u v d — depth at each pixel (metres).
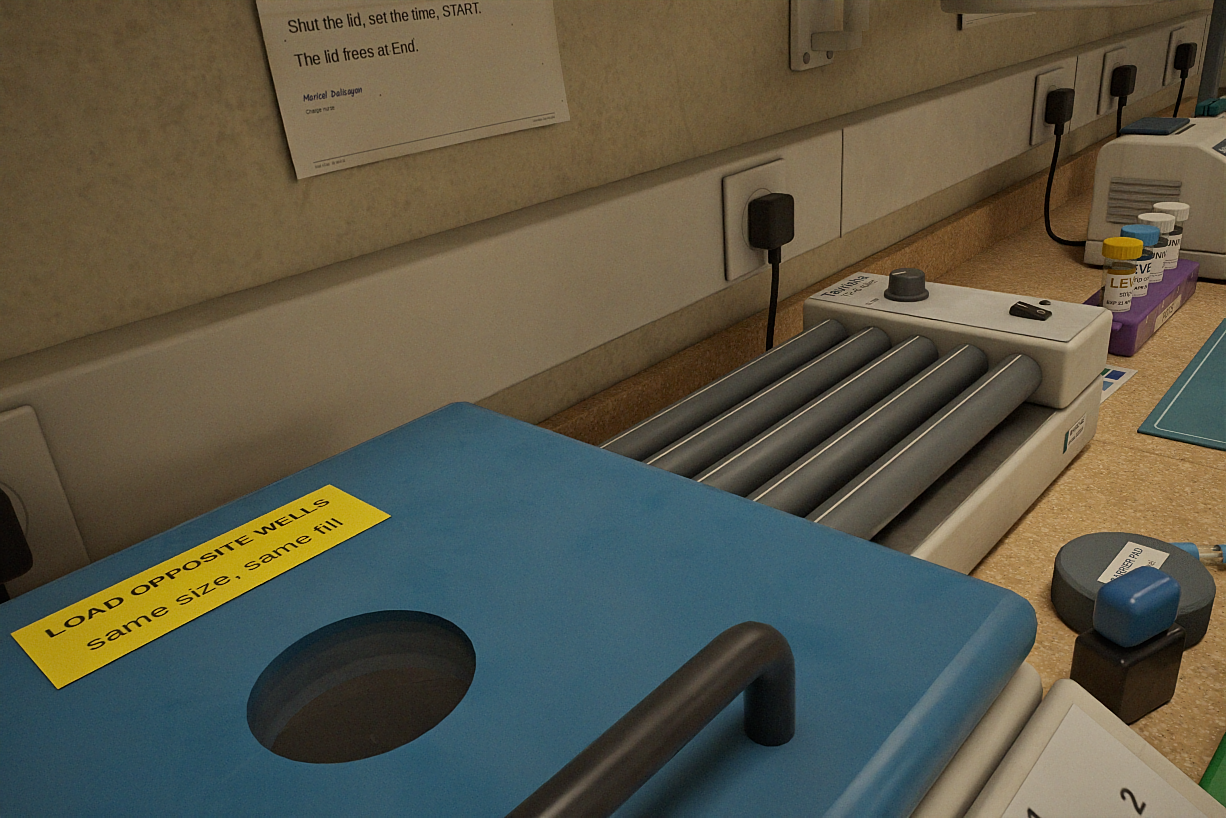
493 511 0.325
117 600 0.293
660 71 0.721
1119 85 1.327
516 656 0.253
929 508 0.543
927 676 0.234
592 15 0.657
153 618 0.282
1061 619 0.543
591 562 0.292
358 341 0.517
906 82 1.011
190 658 0.264
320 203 0.536
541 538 0.307
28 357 0.432
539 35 0.620
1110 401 0.794
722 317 0.856
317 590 0.290
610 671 0.245
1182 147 1.008
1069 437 0.664
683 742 0.182
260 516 0.335
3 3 0.405
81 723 0.243
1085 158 1.432
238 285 0.512
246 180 0.502
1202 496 0.649
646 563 0.289
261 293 0.499
